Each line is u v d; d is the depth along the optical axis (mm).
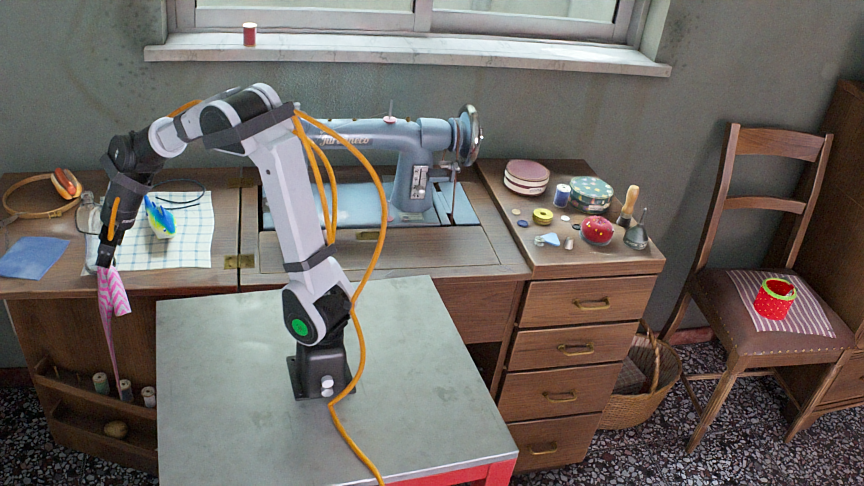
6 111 1410
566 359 1515
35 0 1293
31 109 1423
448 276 1298
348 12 1564
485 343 1577
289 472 842
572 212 1515
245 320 1073
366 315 1118
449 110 1661
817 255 1966
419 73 1588
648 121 1802
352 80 1563
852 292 1827
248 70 1494
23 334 1392
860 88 1785
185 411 902
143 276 1192
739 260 2205
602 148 1822
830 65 1820
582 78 1685
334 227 918
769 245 2198
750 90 1813
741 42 1717
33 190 1385
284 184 823
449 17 1662
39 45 1348
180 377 953
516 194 1555
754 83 1802
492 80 1638
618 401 1899
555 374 1538
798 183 2039
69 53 1375
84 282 1157
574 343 1490
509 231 1458
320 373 928
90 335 1340
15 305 1343
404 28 1616
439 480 900
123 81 1440
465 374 1029
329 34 1569
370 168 890
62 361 1411
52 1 1303
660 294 2210
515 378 1515
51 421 1464
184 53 1409
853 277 1823
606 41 1779
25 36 1329
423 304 1159
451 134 1402
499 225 1472
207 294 1209
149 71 1442
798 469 1915
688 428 2031
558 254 1367
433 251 1362
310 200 866
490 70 1621
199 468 827
